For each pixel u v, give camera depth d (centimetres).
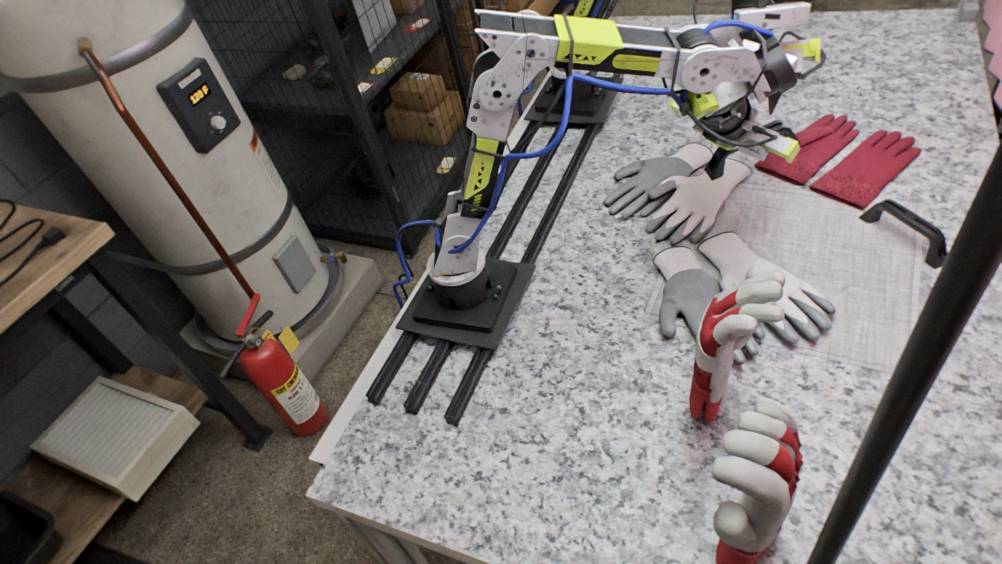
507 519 78.6
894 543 68.7
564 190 119.6
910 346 30.5
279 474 190.7
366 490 85.2
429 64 314.8
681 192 112.1
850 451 76.5
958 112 116.5
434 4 259.0
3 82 147.2
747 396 84.2
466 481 83.3
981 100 117.7
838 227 102.2
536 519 77.9
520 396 91.1
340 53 192.7
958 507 70.0
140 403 183.4
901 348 84.8
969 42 131.3
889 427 34.7
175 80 151.7
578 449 83.5
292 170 267.3
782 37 140.2
